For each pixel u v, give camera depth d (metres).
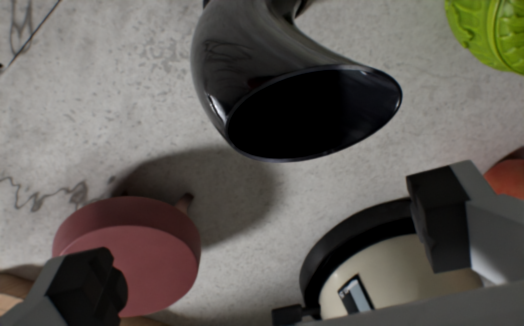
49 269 0.122
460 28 0.320
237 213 0.440
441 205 0.101
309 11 0.337
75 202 0.398
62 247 0.355
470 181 0.105
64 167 0.376
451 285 0.415
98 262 0.122
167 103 0.359
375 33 0.357
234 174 0.412
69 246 0.351
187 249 0.375
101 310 0.119
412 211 0.120
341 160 0.425
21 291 0.427
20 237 0.410
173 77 0.347
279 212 0.450
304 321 0.565
